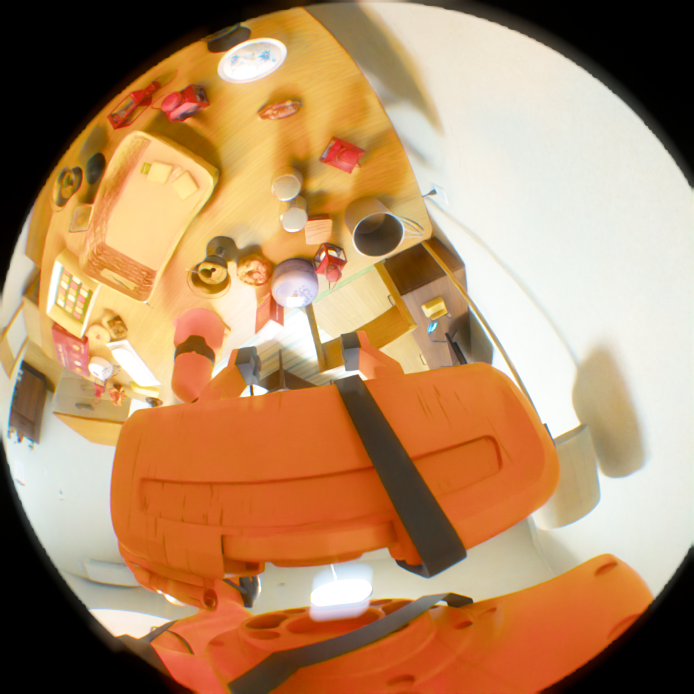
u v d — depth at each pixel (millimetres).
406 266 1144
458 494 60
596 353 341
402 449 66
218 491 59
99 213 126
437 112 325
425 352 1638
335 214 413
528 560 1184
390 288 794
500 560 1459
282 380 1714
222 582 215
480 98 177
